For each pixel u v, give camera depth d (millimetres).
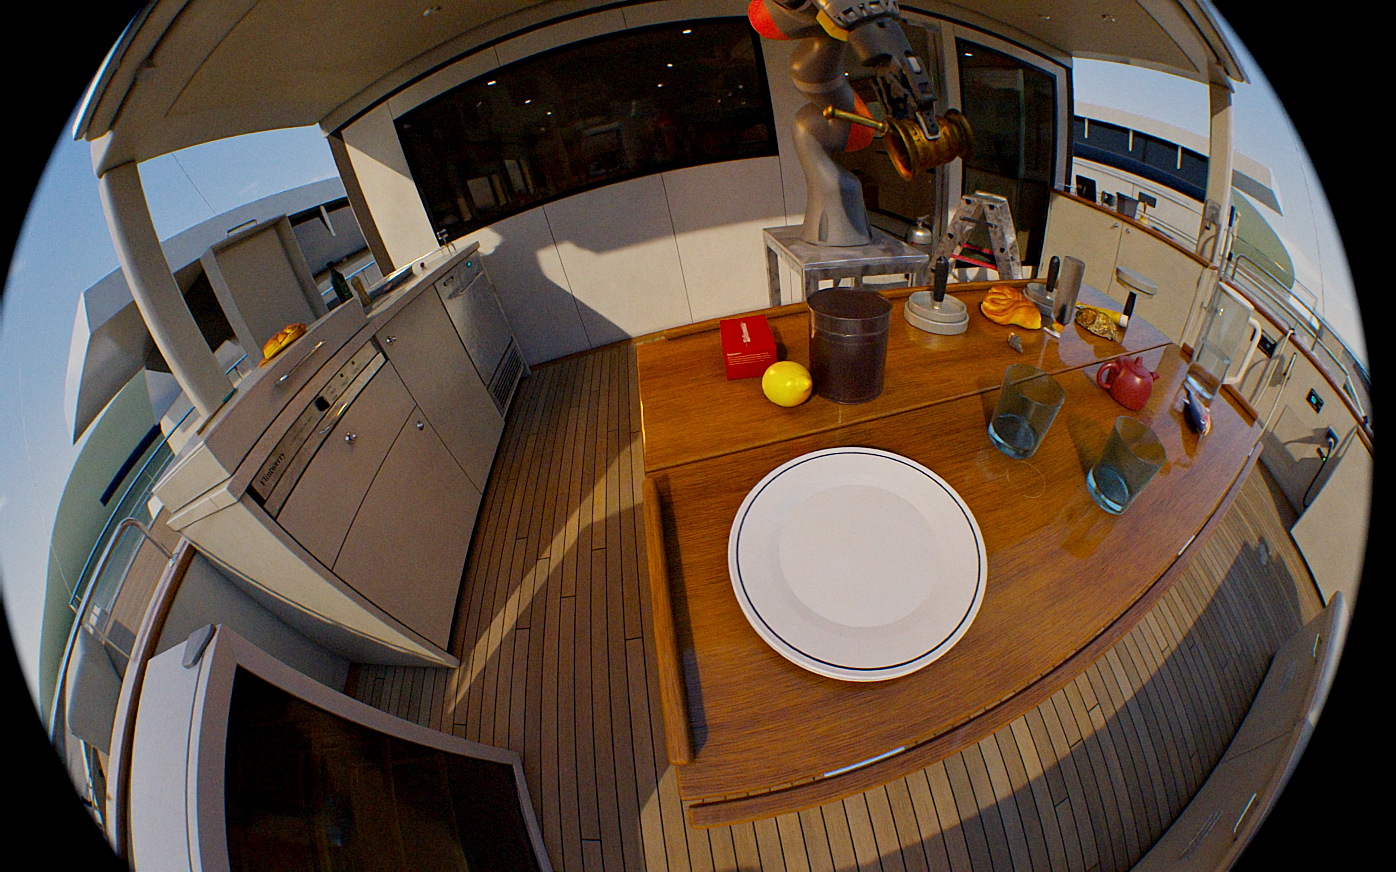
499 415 1792
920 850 448
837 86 621
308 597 685
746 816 217
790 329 687
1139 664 481
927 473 361
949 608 261
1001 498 340
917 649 245
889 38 242
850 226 950
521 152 4341
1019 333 556
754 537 359
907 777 598
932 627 254
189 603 448
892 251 919
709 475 459
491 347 1822
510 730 857
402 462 1030
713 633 320
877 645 259
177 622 381
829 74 582
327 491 705
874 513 353
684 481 459
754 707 265
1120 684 483
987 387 468
